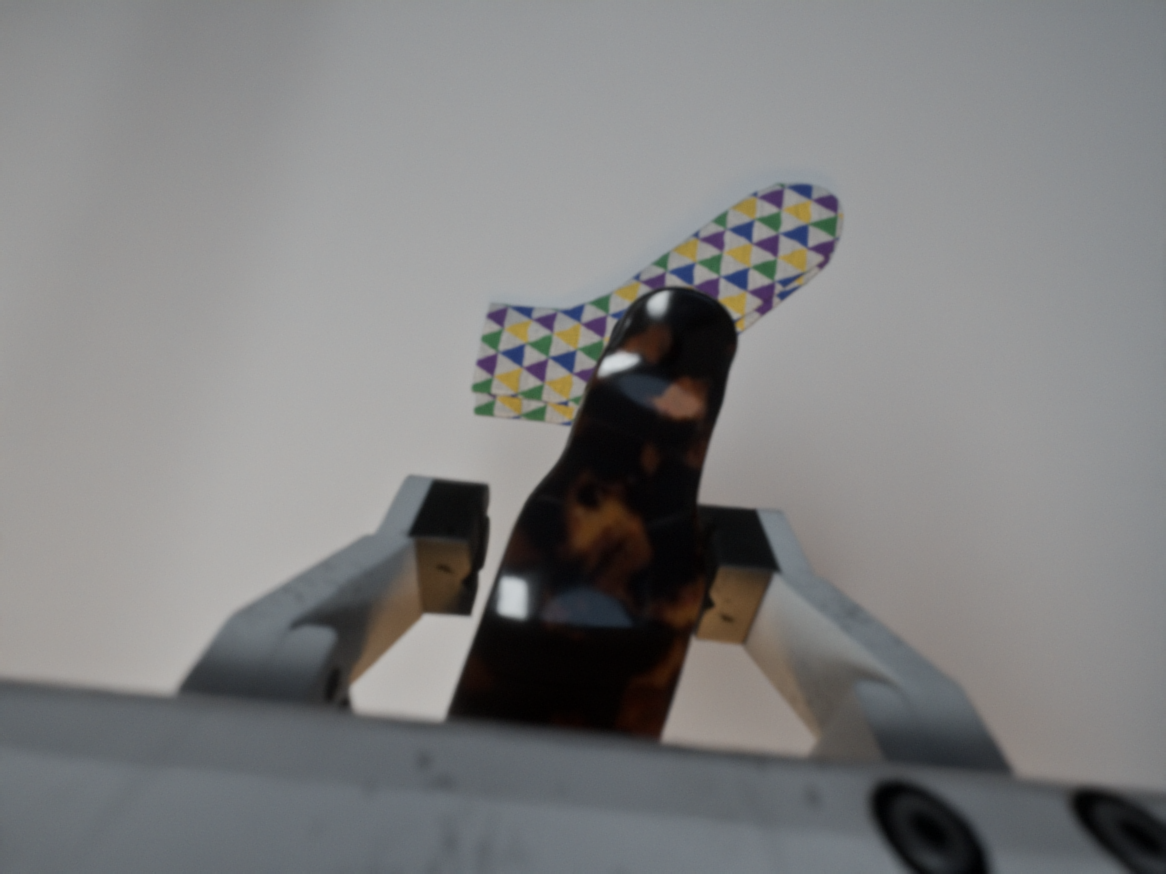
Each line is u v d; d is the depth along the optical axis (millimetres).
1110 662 280
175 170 432
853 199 354
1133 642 281
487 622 75
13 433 396
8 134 464
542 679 74
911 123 360
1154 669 277
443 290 377
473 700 75
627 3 412
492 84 411
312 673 56
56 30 485
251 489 363
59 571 367
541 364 348
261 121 432
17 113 468
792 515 316
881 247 344
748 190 365
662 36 401
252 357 385
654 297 85
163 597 354
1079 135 344
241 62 448
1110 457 301
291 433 368
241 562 352
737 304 341
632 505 82
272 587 346
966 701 59
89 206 435
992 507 303
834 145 364
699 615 84
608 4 414
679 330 86
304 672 56
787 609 74
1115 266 323
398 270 386
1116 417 305
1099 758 272
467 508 83
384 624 77
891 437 318
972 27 370
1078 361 314
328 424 366
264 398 377
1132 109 343
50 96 468
